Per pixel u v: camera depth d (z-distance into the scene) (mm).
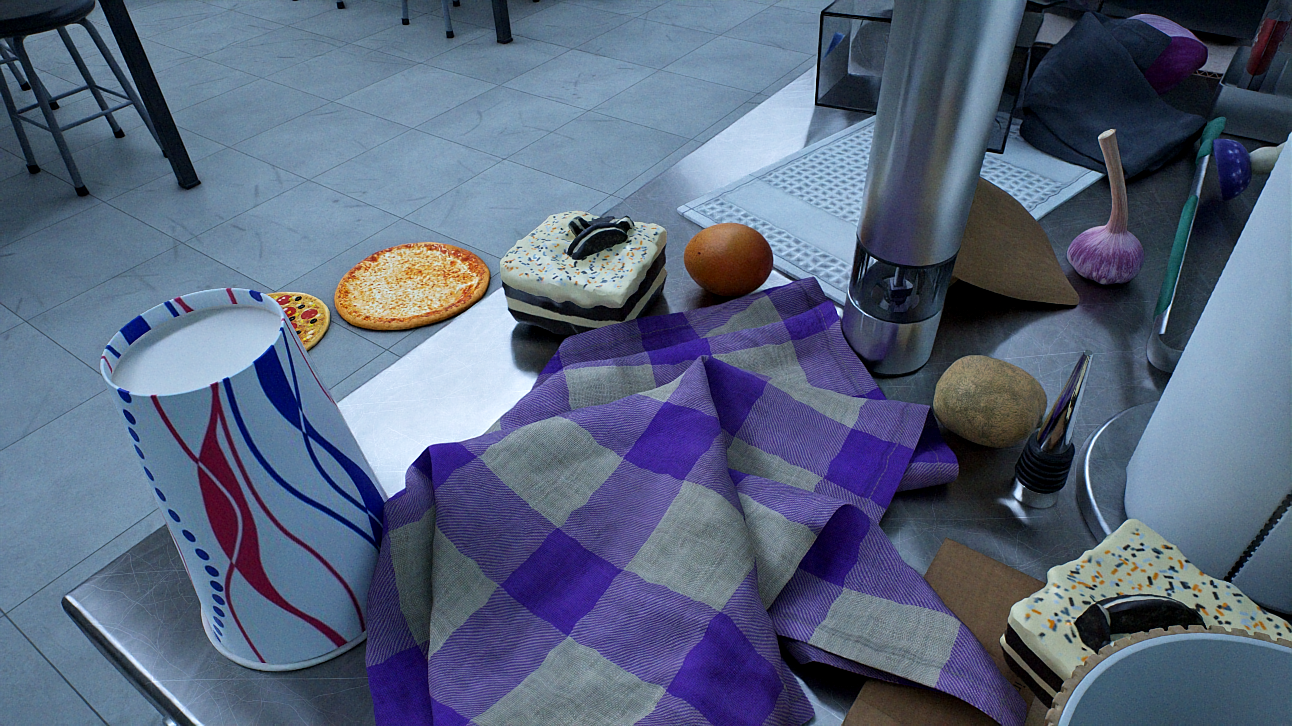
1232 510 311
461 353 478
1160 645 203
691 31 3263
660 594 324
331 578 318
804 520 347
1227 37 773
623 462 382
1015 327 479
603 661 308
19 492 1550
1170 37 642
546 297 466
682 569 330
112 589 363
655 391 407
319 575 314
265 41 3337
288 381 282
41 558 1433
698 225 574
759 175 619
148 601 358
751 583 321
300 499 296
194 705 322
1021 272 490
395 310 1921
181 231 2243
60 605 1360
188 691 326
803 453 394
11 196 2425
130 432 273
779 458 395
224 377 275
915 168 365
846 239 550
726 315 485
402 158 2524
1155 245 538
